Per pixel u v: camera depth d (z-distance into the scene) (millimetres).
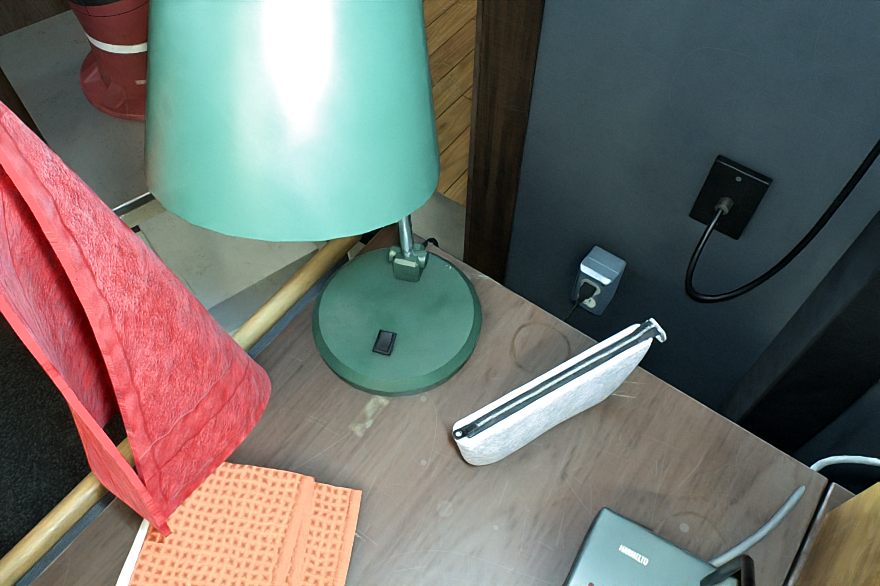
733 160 858
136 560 498
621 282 1158
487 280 658
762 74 759
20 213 352
